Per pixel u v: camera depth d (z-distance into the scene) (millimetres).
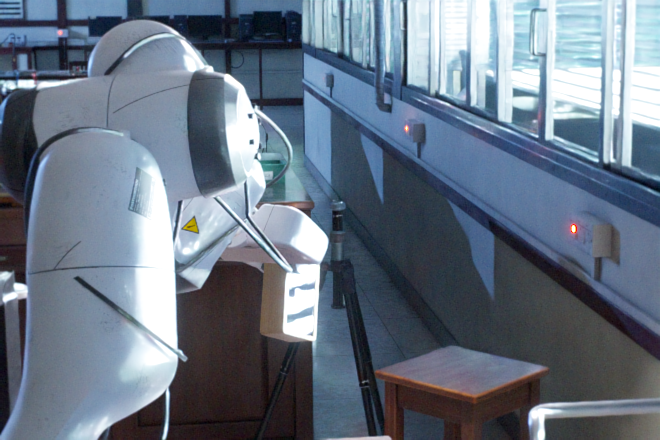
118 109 1039
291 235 1573
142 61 1124
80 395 922
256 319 4334
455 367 3347
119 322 935
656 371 3227
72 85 1066
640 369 3338
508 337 4668
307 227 1589
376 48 6973
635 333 3332
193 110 1035
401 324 6202
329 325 6195
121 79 1062
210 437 4387
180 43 1147
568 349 3952
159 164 1040
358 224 8345
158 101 1040
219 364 4346
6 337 2441
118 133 1021
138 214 958
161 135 1034
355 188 8507
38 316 947
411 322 6237
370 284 7034
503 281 4715
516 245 4473
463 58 7300
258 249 1630
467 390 3157
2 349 2507
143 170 974
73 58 17070
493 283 4865
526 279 4403
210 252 1440
